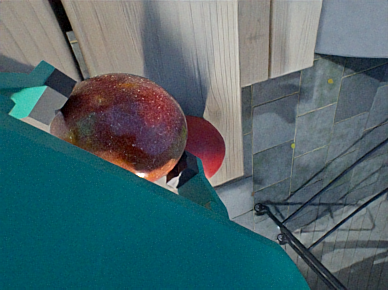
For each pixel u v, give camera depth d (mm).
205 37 210
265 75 614
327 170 1706
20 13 160
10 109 69
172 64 210
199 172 132
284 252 124
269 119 1287
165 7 188
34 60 172
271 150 1402
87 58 184
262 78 614
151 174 110
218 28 211
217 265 80
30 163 55
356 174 1876
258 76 607
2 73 77
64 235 51
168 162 111
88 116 99
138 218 68
